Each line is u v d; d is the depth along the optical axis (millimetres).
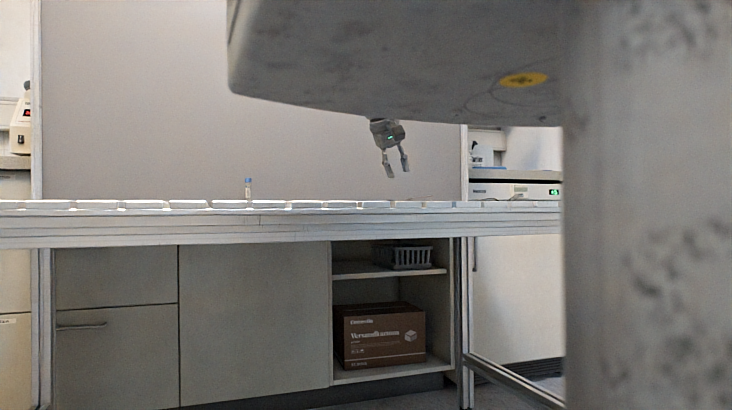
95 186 1279
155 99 1334
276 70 265
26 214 595
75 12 1269
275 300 1552
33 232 613
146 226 652
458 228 821
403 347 1801
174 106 1351
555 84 300
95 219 630
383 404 1700
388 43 226
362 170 1544
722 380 88
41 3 1243
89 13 1280
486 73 275
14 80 1816
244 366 1515
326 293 1611
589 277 123
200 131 1374
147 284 1424
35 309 1182
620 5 110
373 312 1814
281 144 1455
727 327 88
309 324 1589
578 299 129
